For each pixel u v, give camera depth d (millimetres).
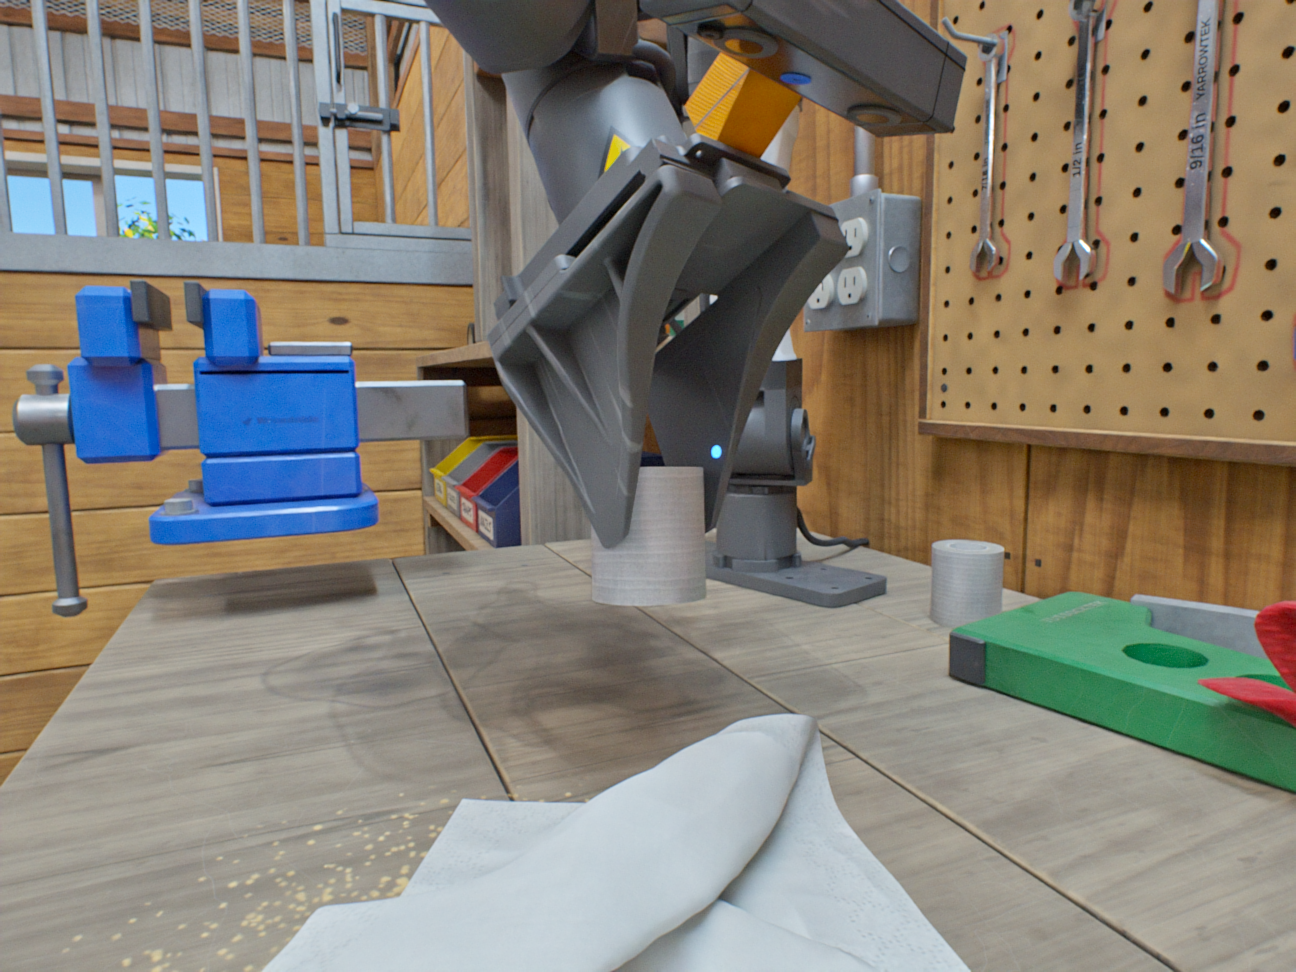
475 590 613
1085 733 356
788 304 298
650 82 310
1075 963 218
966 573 499
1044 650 382
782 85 258
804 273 291
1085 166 500
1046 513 581
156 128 1380
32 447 1353
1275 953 221
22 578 1369
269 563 1516
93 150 4337
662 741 355
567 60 294
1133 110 477
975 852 270
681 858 216
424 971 171
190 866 267
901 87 255
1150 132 468
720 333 310
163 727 375
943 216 620
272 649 482
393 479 1585
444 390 616
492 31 264
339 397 571
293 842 280
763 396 590
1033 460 588
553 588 616
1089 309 511
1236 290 431
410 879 258
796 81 250
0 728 1380
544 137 298
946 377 628
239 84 4721
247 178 4631
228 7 4583
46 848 278
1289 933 228
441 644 489
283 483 563
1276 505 442
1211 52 426
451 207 2651
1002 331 575
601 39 278
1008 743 348
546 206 787
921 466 696
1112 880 253
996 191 573
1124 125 482
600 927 179
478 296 976
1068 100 516
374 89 4836
